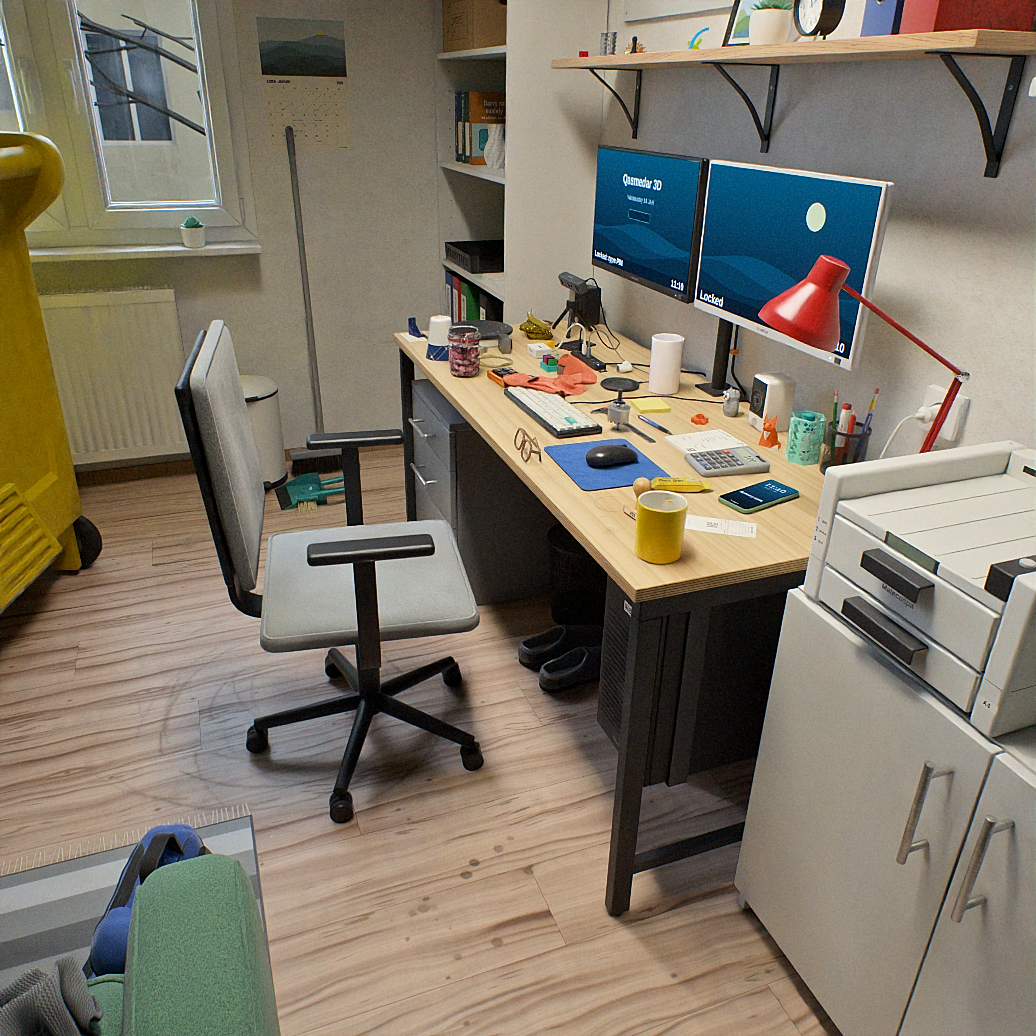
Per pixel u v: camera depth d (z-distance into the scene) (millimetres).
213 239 3138
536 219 2686
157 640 2409
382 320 3488
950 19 1232
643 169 2147
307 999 1466
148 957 884
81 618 2501
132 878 1215
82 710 2133
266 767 1965
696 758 1572
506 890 1674
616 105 2537
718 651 1472
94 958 1132
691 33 2133
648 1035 1420
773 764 1441
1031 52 1243
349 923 1601
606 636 1612
